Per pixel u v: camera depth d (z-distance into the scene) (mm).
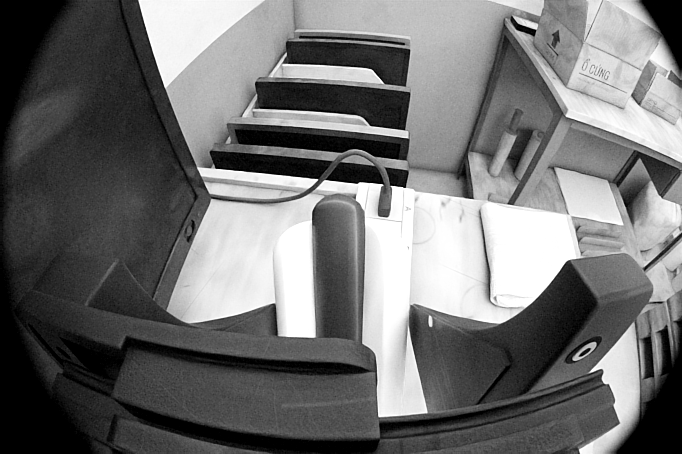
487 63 1059
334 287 130
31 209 102
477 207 433
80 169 140
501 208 412
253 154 587
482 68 1082
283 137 663
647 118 578
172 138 236
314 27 1060
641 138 514
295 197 407
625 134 525
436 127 1363
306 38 976
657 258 941
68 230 134
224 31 595
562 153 1311
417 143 1458
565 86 593
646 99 585
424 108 1294
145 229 218
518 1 818
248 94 804
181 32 449
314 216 130
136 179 200
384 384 127
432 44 1048
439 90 1208
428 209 430
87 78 128
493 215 399
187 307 338
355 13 995
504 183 1310
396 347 131
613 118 538
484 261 382
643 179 1268
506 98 1163
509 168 1368
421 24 990
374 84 734
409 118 1351
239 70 719
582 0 425
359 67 958
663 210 1022
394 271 126
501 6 855
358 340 135
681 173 544
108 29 131
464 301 351
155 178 224
